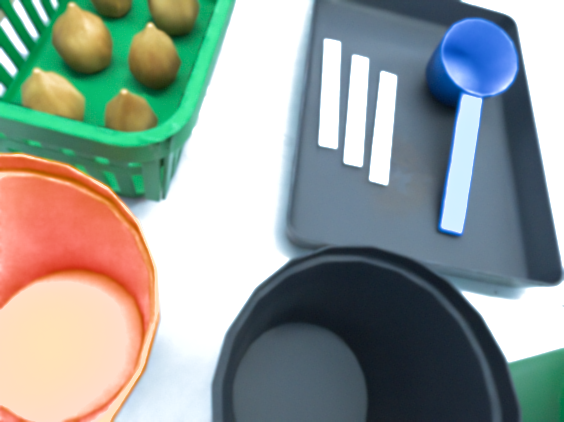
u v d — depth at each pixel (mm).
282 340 274
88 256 246
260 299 178
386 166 345
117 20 354
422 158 360
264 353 268
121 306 263
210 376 258
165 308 270
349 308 245
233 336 166
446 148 370
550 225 320
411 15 428
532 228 335
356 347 273
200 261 287
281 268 170
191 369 258
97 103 317
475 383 186
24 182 181
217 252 292
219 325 272
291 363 269
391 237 321
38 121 186
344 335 276
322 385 267
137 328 259
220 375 159
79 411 235
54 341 247
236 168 323
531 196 343
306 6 415
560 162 396
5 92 297
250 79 362
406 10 424
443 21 430
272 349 270
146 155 200
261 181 322
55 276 262
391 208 332
